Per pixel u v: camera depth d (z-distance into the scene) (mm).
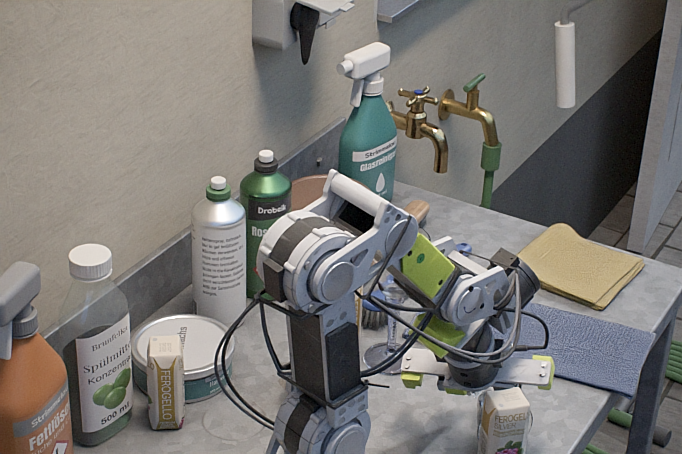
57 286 1563
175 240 1744
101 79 1526
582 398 1627
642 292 1832
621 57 3338
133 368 1642
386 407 1597
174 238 1749
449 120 2470
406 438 1549
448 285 1323
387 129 1941
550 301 1805
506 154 2796
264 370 1649
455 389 1491
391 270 1317
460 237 1937
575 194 3323
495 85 2626
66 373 1407
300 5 1759
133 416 1564
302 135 1986
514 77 2707
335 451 1298
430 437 1553
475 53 2489
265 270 1201
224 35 1724
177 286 1775
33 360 1345
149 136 1641
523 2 2633
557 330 1739
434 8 2271
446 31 2343
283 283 1194
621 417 2856
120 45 1539
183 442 1528
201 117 1731
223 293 1682
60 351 1585
